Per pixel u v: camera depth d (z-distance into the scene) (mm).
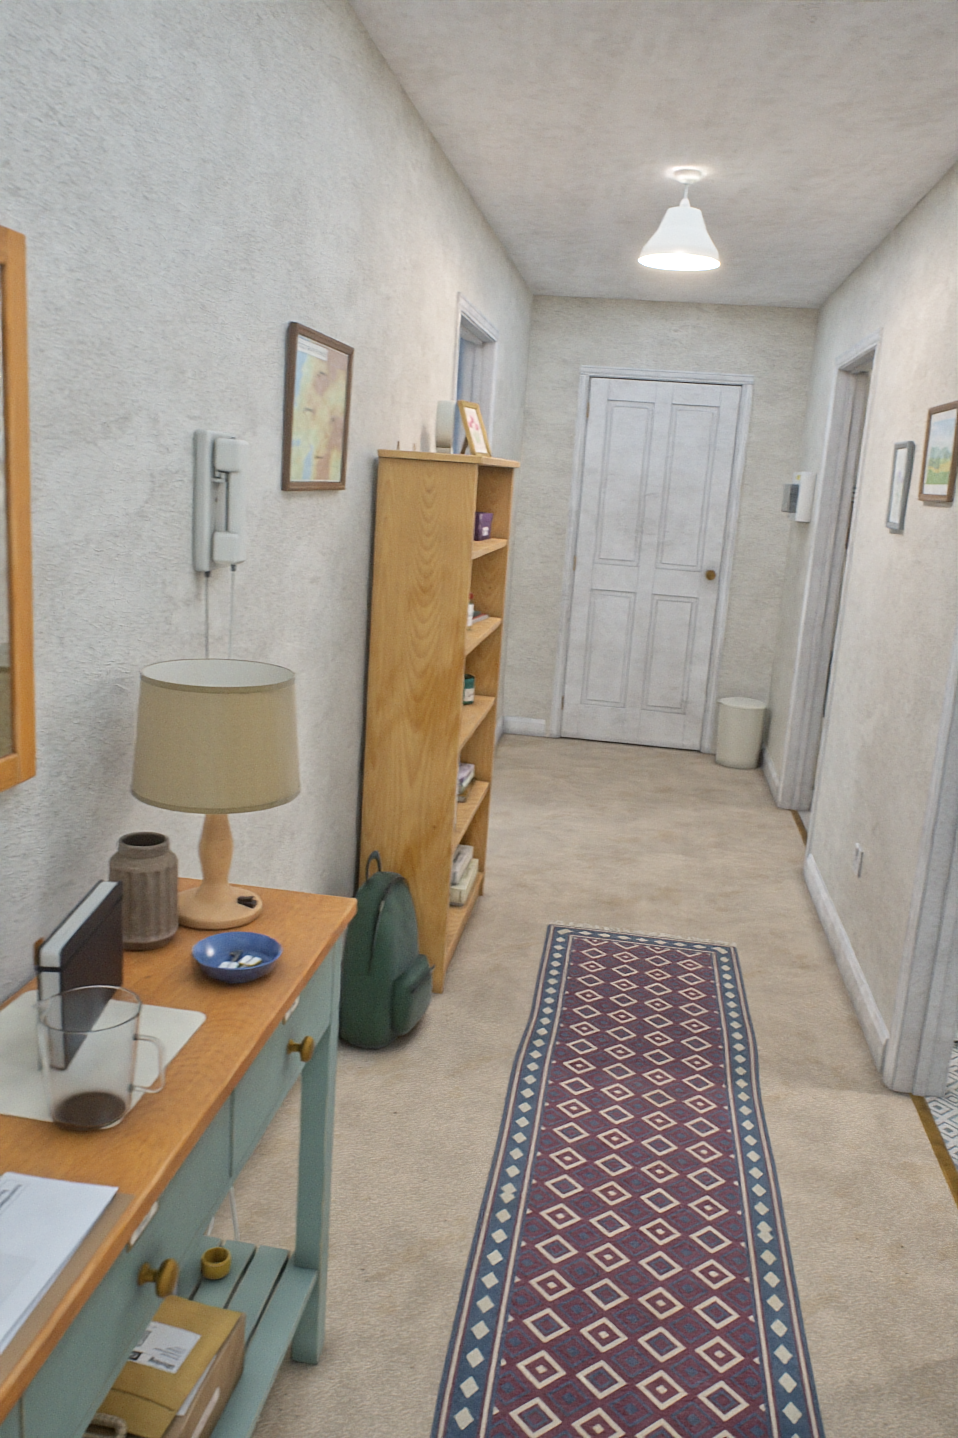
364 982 2788
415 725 3016
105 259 1438
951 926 2699
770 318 5767
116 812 1627
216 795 1481
